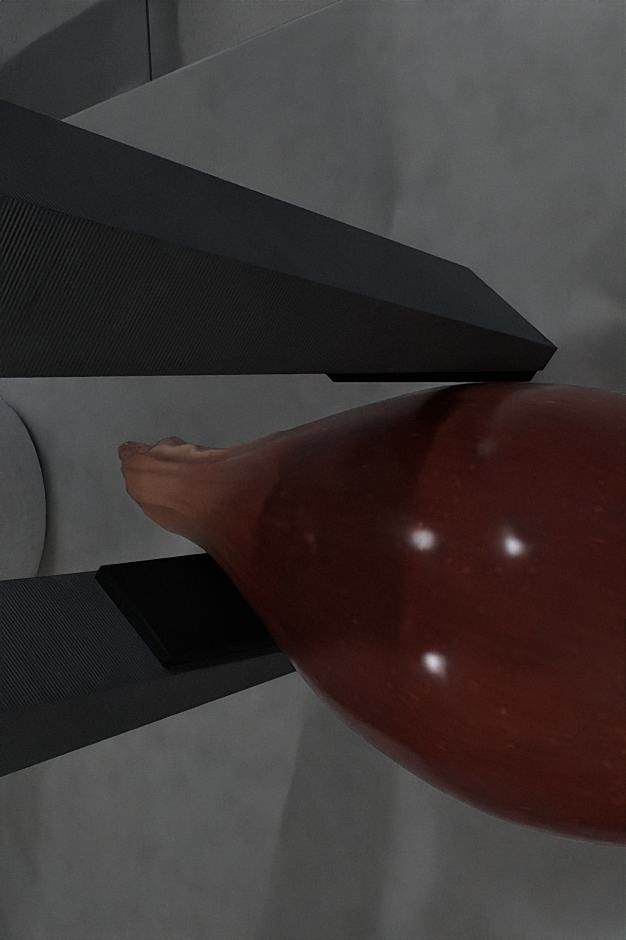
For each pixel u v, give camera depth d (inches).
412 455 5.36
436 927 7.12
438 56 7.28
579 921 6.60
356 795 7.47
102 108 8.94
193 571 6.54
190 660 6.12
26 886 9.18
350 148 7.64
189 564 6.56
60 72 66.92
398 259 5.77
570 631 4.86
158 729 8.44
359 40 7.62
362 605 5.28
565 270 6.76
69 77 66.49
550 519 4.96
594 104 6.69
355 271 5.21
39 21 68.05
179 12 61.86
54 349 4.21
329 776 7.59
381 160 7.50
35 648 5.76
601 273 6.64
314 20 7.83
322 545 5.46
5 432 8.96
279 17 58.06
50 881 9.03
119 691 5.84
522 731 4.96
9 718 5.45
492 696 4.97
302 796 7.71
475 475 5.14
